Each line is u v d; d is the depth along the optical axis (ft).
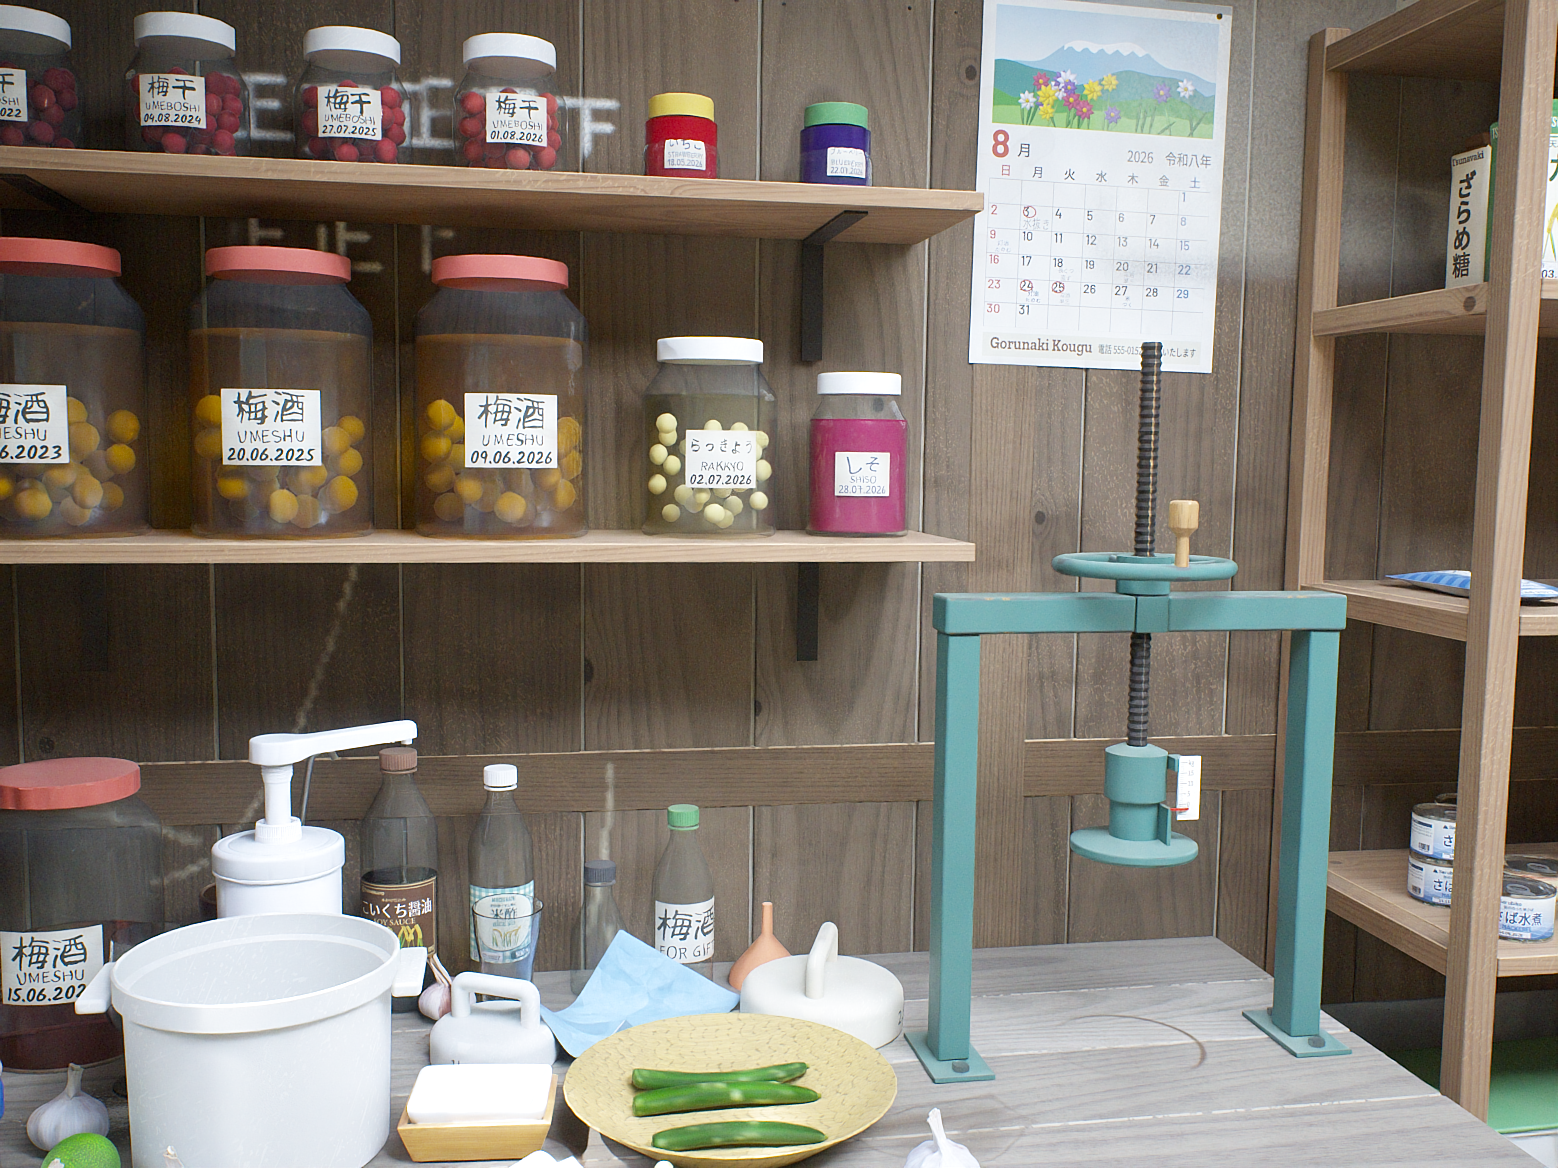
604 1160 3.944
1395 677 5.908
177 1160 3.462
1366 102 5.622
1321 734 4.680
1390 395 5.775
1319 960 4.764
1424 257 5.741
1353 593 5.275
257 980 4.264
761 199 4.435
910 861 5.599
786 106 5.217
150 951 4.040
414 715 5.192
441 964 5.302
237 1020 3.582
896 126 5.297
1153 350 4.481
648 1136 4.036
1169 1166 3.935
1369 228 5.679
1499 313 4.478
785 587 5.397
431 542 4.400
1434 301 4.798
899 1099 4.327
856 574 5.443
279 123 4.912
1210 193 5.536
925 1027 4.867
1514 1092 5.272
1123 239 5.491
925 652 5.524
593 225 4.964
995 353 5.444
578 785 5.324
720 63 5.160
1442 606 4.826
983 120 5.345
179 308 4.914
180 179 4.197
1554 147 4.655
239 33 4.860
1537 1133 5.025
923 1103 4.302
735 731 5.420
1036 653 5.607
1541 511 5.951
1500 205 4.470
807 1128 4.012
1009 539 5.532
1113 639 5.659
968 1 5.299
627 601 5.296
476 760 5.246
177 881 5.105
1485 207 5.164
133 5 4.792
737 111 5.188
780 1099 4.218
